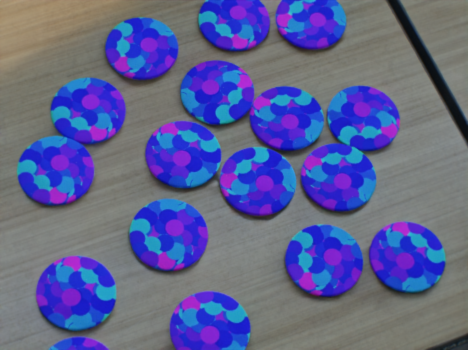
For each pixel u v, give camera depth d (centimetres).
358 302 96.2
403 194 100.7
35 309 94.0
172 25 106.1
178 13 106.7
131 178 99.5
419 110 104.3
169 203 97.9
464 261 98.5
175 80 103.8
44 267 95.5
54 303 93.4
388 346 94.8
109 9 106.4
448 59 106.8
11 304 94.0
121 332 93.7
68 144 99.5
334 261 96.6
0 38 104.3
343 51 106.3
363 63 105.9
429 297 96.9
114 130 100.4
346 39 106.9
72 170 98.4
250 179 99.2
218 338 93.1
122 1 106.8
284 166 100.1
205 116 101.6
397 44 107.1
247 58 105.2
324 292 95.6
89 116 100.6
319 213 99.4
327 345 94.5
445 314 96.3
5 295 94.3
